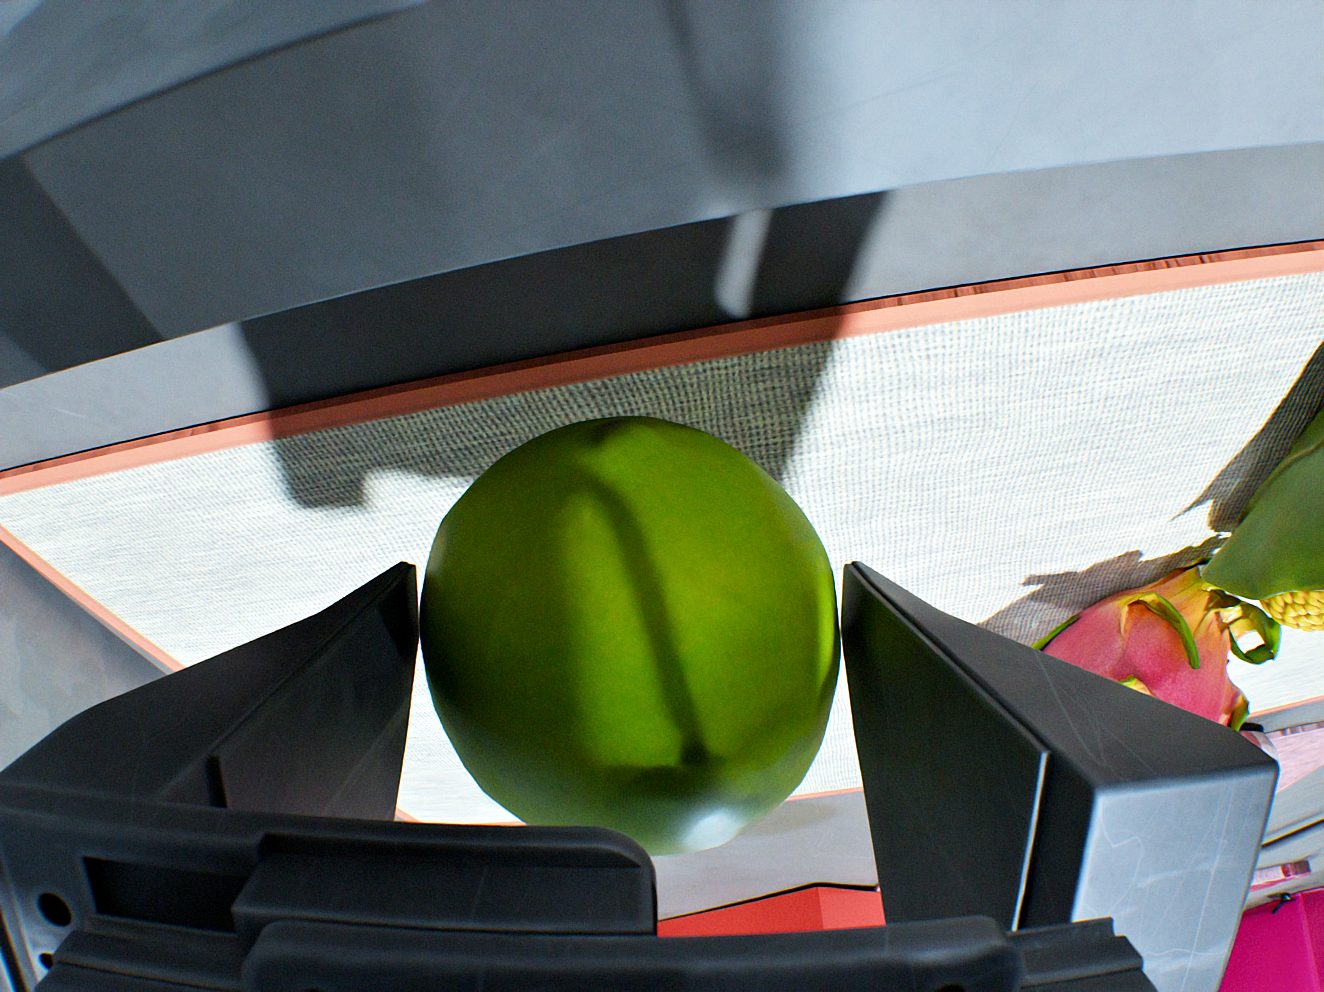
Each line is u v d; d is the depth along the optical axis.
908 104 0.070
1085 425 0.215
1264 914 1.509
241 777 0.081
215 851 0.062
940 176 0.075
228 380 0.195
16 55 0.084
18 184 0.069
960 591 0.281
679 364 0.193
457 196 0.075
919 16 0.063
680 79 0.067
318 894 0.059
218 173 0.071
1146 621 0.255
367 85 0.066
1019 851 0.082
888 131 0.072
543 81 0.067
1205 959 0.074
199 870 0.062
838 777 0.433
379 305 0.180
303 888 0.059
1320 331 0.188
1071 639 0.267
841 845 0.574
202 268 0.080
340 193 0.074
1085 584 0.283
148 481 0.218
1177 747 0.076
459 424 0.206
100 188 0.071
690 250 0.173
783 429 0.212
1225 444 0.224
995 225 0.169
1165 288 0.177
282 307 0.084
